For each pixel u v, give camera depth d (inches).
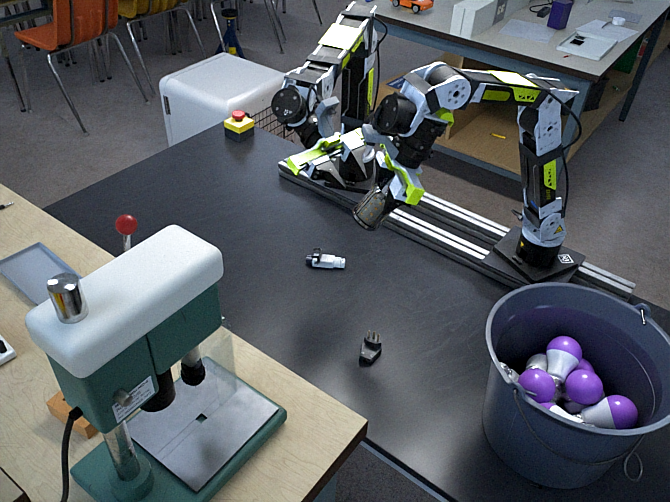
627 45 99.01
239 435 32.05
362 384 45.58
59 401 33.52
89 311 22.03
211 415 32.94
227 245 57.72
